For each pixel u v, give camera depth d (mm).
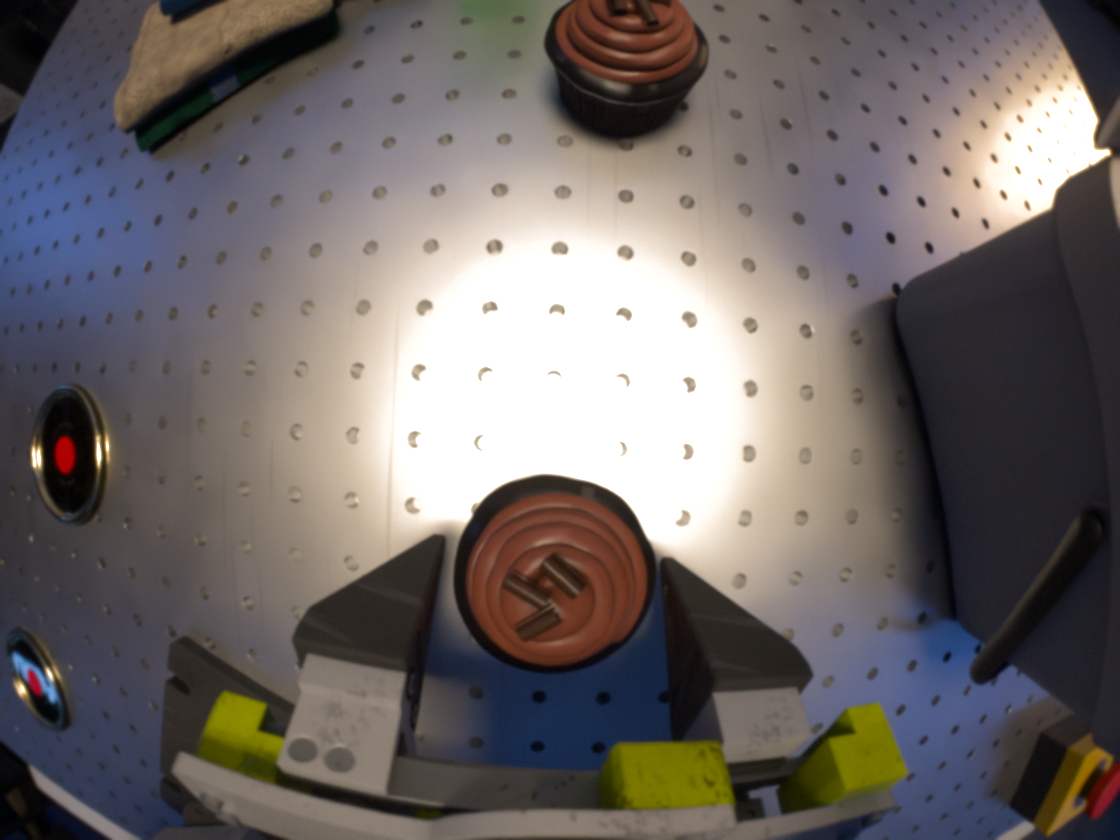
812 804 90
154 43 175
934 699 200
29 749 186
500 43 208
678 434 200
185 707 183
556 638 139
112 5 212
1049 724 194
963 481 172
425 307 211
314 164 204
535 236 203
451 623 197
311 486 198
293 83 206
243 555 197
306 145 205
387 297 202
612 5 147
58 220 203
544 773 92
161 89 172
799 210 205
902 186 207
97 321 200
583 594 138
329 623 105
